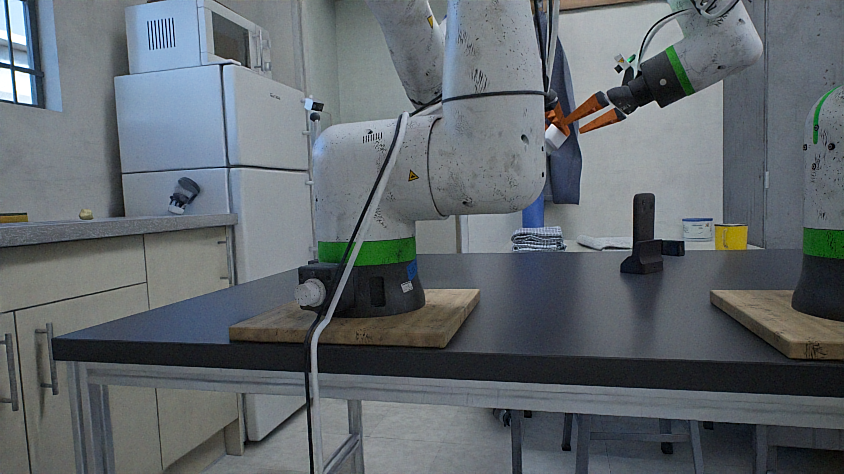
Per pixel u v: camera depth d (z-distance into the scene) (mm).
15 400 1126
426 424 2195
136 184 2042
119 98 2028
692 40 980
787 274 961
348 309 665
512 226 2288
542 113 627
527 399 559
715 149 2065
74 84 1963
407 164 633
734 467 1762
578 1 2126
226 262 1915
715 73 974
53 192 1873
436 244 4049
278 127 2185
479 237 2328
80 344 688
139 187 2040
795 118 1599
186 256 1711
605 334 608
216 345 637
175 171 1994
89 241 1360
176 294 1663
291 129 2291
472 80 598
